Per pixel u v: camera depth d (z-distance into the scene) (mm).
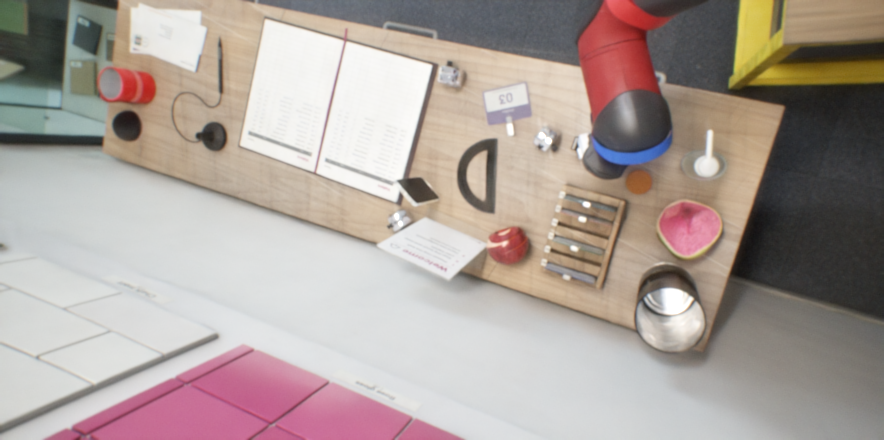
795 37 1003
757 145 965
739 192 981
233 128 1346
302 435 519
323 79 1238
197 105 1377
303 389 593
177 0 1368
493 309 1037
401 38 1175
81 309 654
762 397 922
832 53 1478
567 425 694
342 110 1227
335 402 583
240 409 541
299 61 1255
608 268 1071
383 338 815
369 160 1215
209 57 1351
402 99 1174
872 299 1712
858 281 1719
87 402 513
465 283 1150
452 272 983
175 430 488
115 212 1097
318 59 1237
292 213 1310
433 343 836
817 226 1741
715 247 1003
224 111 1350
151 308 693
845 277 1729
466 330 912
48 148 1479
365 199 1240
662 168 1021
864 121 1677
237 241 1090
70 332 602
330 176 1253
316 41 1235
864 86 1670
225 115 1350
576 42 734
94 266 794
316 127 1257
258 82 1297
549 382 798
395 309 931
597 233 1060
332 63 1229
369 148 1212
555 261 1064
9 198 1046
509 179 1122
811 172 1733
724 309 1423
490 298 1094
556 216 1056
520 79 1096
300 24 1256
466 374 764
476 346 860
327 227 1332
